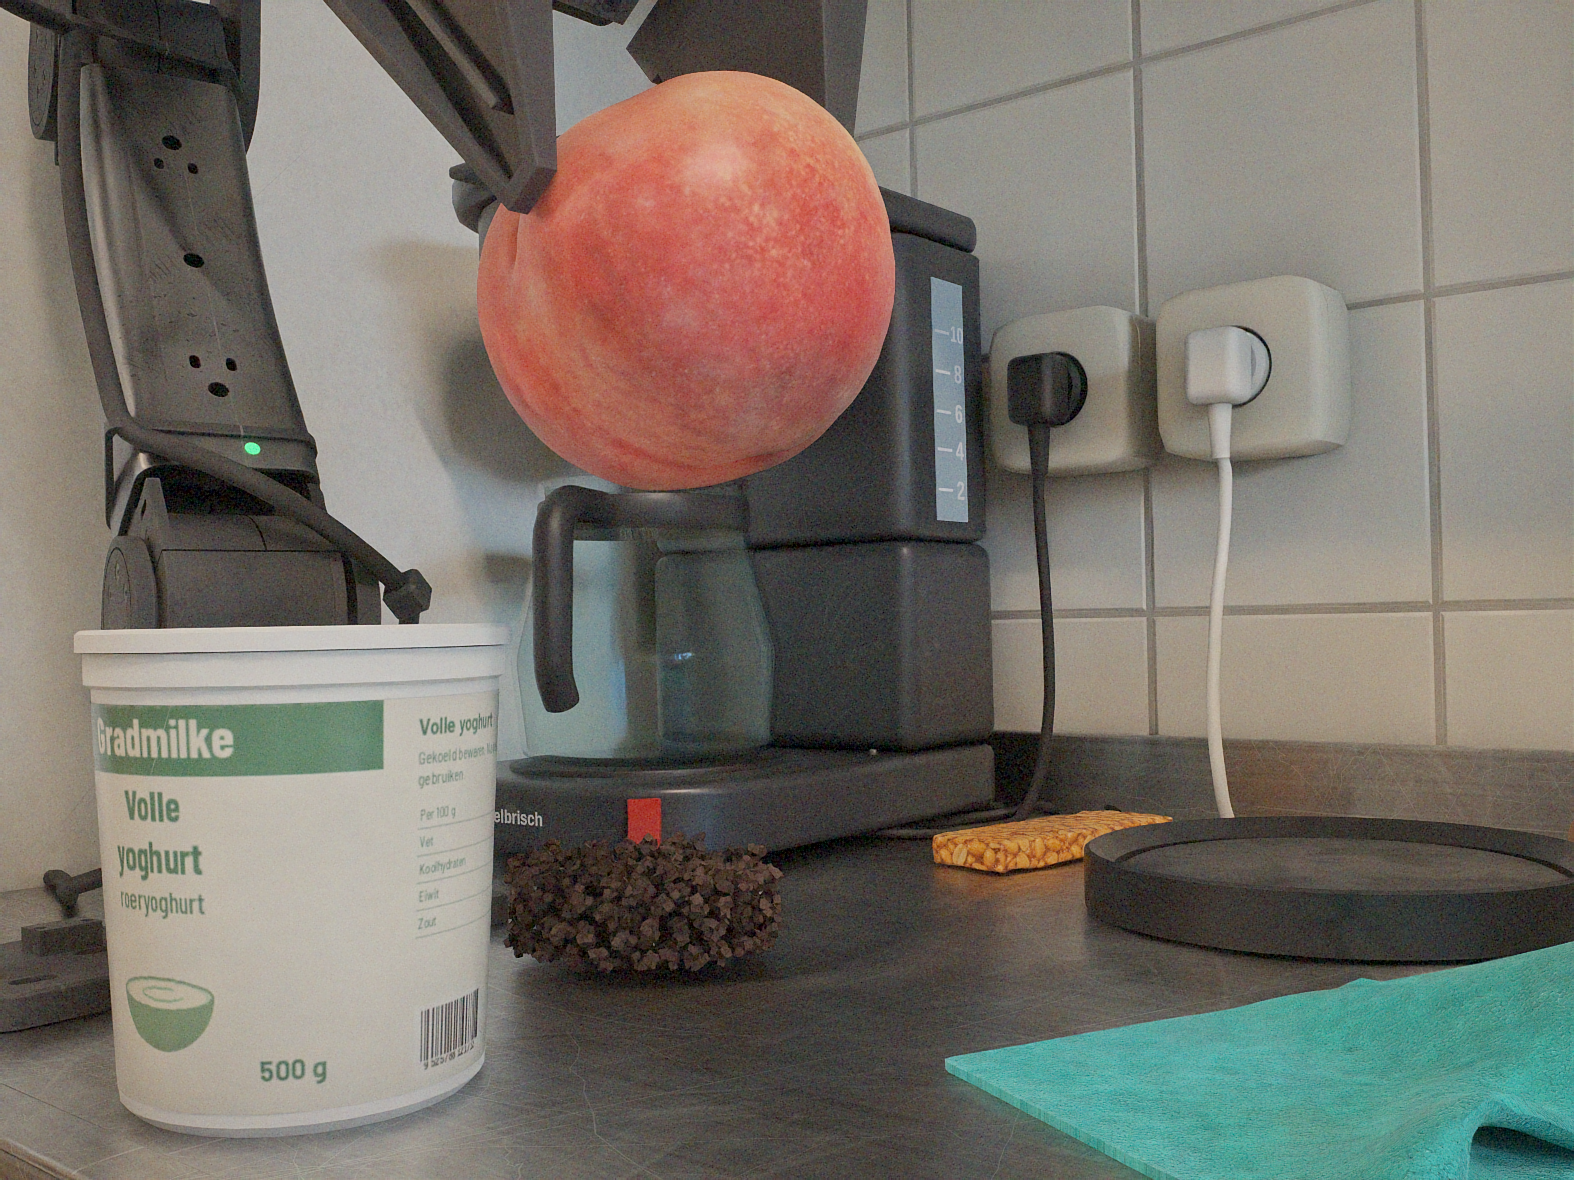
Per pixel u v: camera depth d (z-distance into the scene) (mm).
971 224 828
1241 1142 304
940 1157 306
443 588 826
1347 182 747
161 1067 326
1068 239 848
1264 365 725
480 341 850
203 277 535
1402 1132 275
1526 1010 334
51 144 669
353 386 786
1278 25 770
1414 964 465
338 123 783
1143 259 818
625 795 651
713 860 495
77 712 672
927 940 515
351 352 785
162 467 481
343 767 325
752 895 480
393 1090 333
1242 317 736
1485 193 705
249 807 320
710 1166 304
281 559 479
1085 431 791
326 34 778
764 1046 389
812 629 806
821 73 357
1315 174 757
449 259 835
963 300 820
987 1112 334
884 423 778
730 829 658
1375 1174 265
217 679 317
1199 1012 414
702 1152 312
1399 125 731
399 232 810
